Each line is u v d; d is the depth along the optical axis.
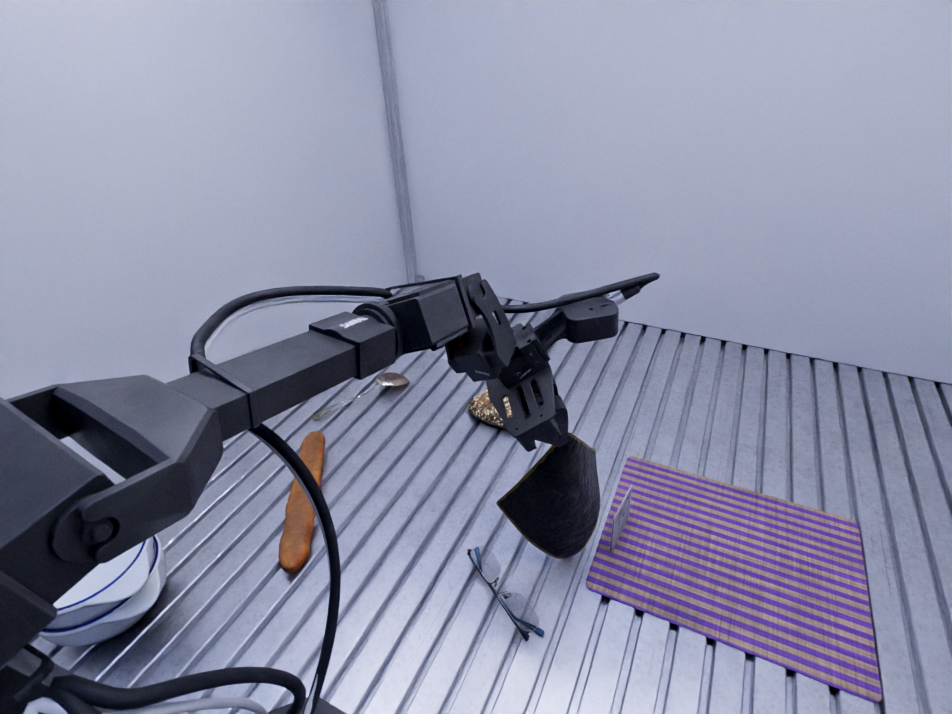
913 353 0.906
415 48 1.001
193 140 0.717
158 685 0.219
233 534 0.702
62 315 0.619
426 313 0.343
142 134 0.655
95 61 0.592
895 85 0.733
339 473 0.786
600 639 0.571
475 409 0.866
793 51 0.762
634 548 0.661
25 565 0.174
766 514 0.697
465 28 0.942
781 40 0.761
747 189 0.883
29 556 0.174
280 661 0.564
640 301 1.078
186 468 0.209
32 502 0.179
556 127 0.965
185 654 0.574
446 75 1.003
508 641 0.573
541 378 0.476
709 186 0.906
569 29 0.871
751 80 0.801
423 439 0.840
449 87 1.013
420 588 0.628
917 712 0.504
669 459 0.786
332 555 0.347
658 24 0.815
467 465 0.790
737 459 0.781
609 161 0.956
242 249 0.831
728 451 0.795
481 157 1.061
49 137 0.569
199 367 0.285
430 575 0.642
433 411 0.896
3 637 0.170
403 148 1.128
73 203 0.604
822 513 0.695
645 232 0.997
